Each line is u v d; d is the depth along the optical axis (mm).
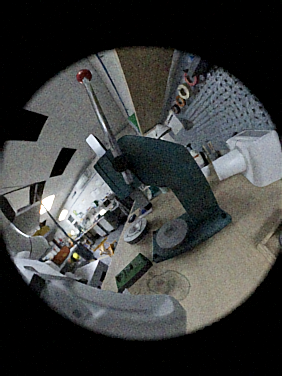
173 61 108
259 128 87
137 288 145
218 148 341
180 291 95
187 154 135
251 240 74
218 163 185
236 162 145
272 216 57
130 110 1165
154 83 219
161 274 153
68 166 2139
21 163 637
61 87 361
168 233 220
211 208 165
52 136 938
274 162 57
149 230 349
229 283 55
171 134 738
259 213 86
